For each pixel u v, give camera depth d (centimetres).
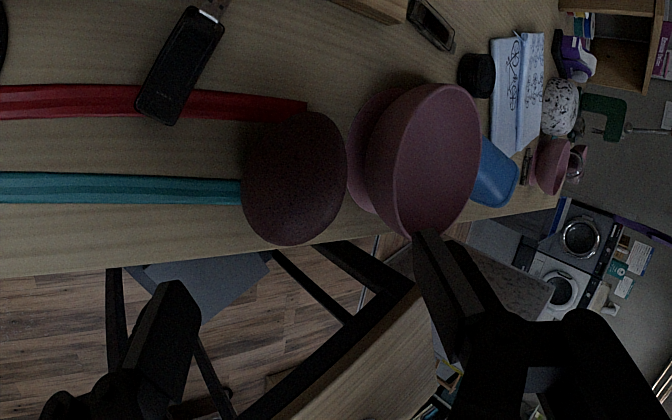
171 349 8.0
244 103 16.2
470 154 25.0
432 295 8.1
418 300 30.8
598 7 35.0
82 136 11.5
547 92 45.6
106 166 12.8
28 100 9.3
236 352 124.6
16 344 64.2
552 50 43.0
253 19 14.6
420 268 9.1
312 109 19.1
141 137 13.4
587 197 158.2
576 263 298.9
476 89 26.5
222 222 18.1
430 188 27.2
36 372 70.1
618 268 264.3
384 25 20.0
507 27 31.0
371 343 28.6
